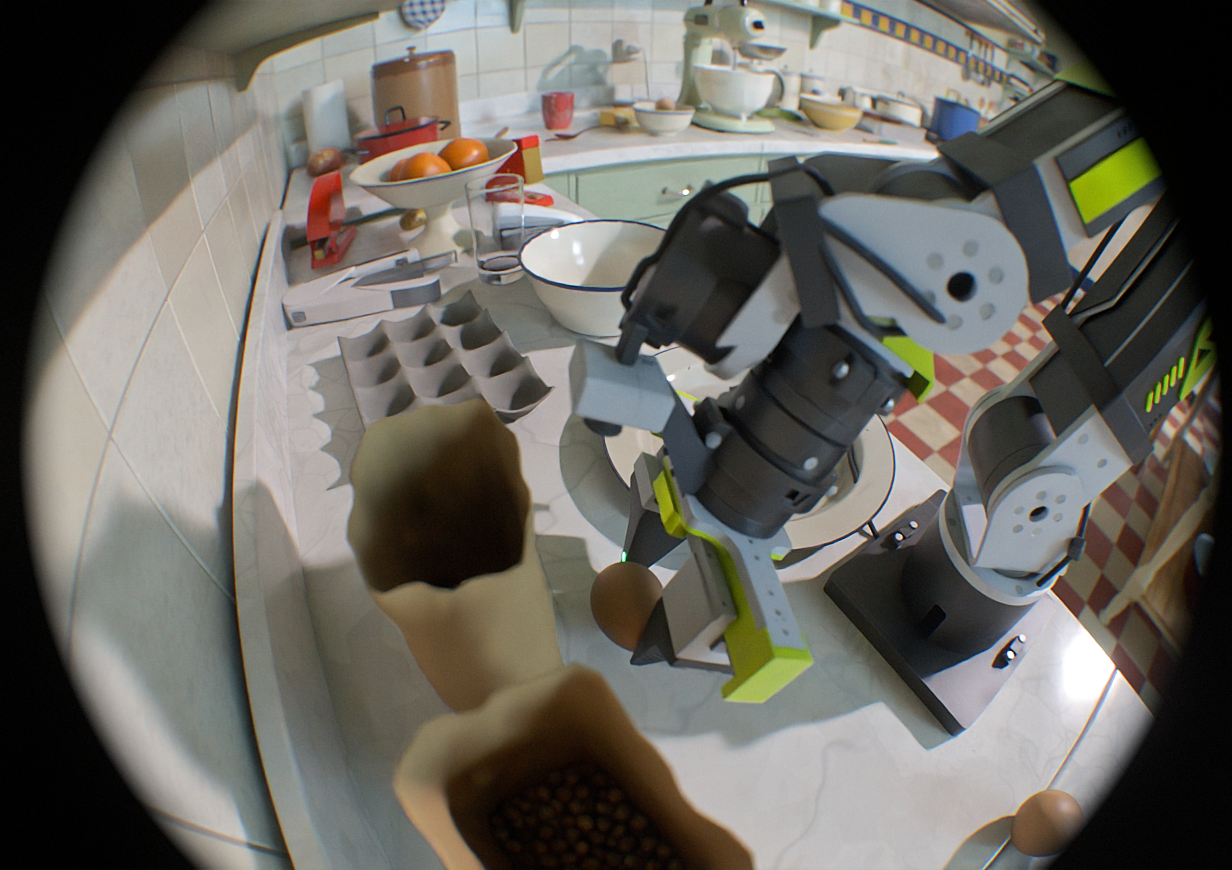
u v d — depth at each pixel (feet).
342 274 1.959
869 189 0.613
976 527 0.832
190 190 0.993
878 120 5.018
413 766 0.404
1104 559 4.177
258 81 2.232
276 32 1.371
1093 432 0.553
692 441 0.719
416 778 0.407
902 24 5.809
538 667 0.727
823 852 0.671
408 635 0.598
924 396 0.661
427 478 0.811
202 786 0.392
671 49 4.897
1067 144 0.347
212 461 0.916
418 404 1.369
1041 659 0.888
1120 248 8.393
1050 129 0.392
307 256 2.411
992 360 6.982
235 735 0.554
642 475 1.007
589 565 1.133
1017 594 0.737
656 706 0.904
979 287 0.477
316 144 3.413
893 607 0.984
